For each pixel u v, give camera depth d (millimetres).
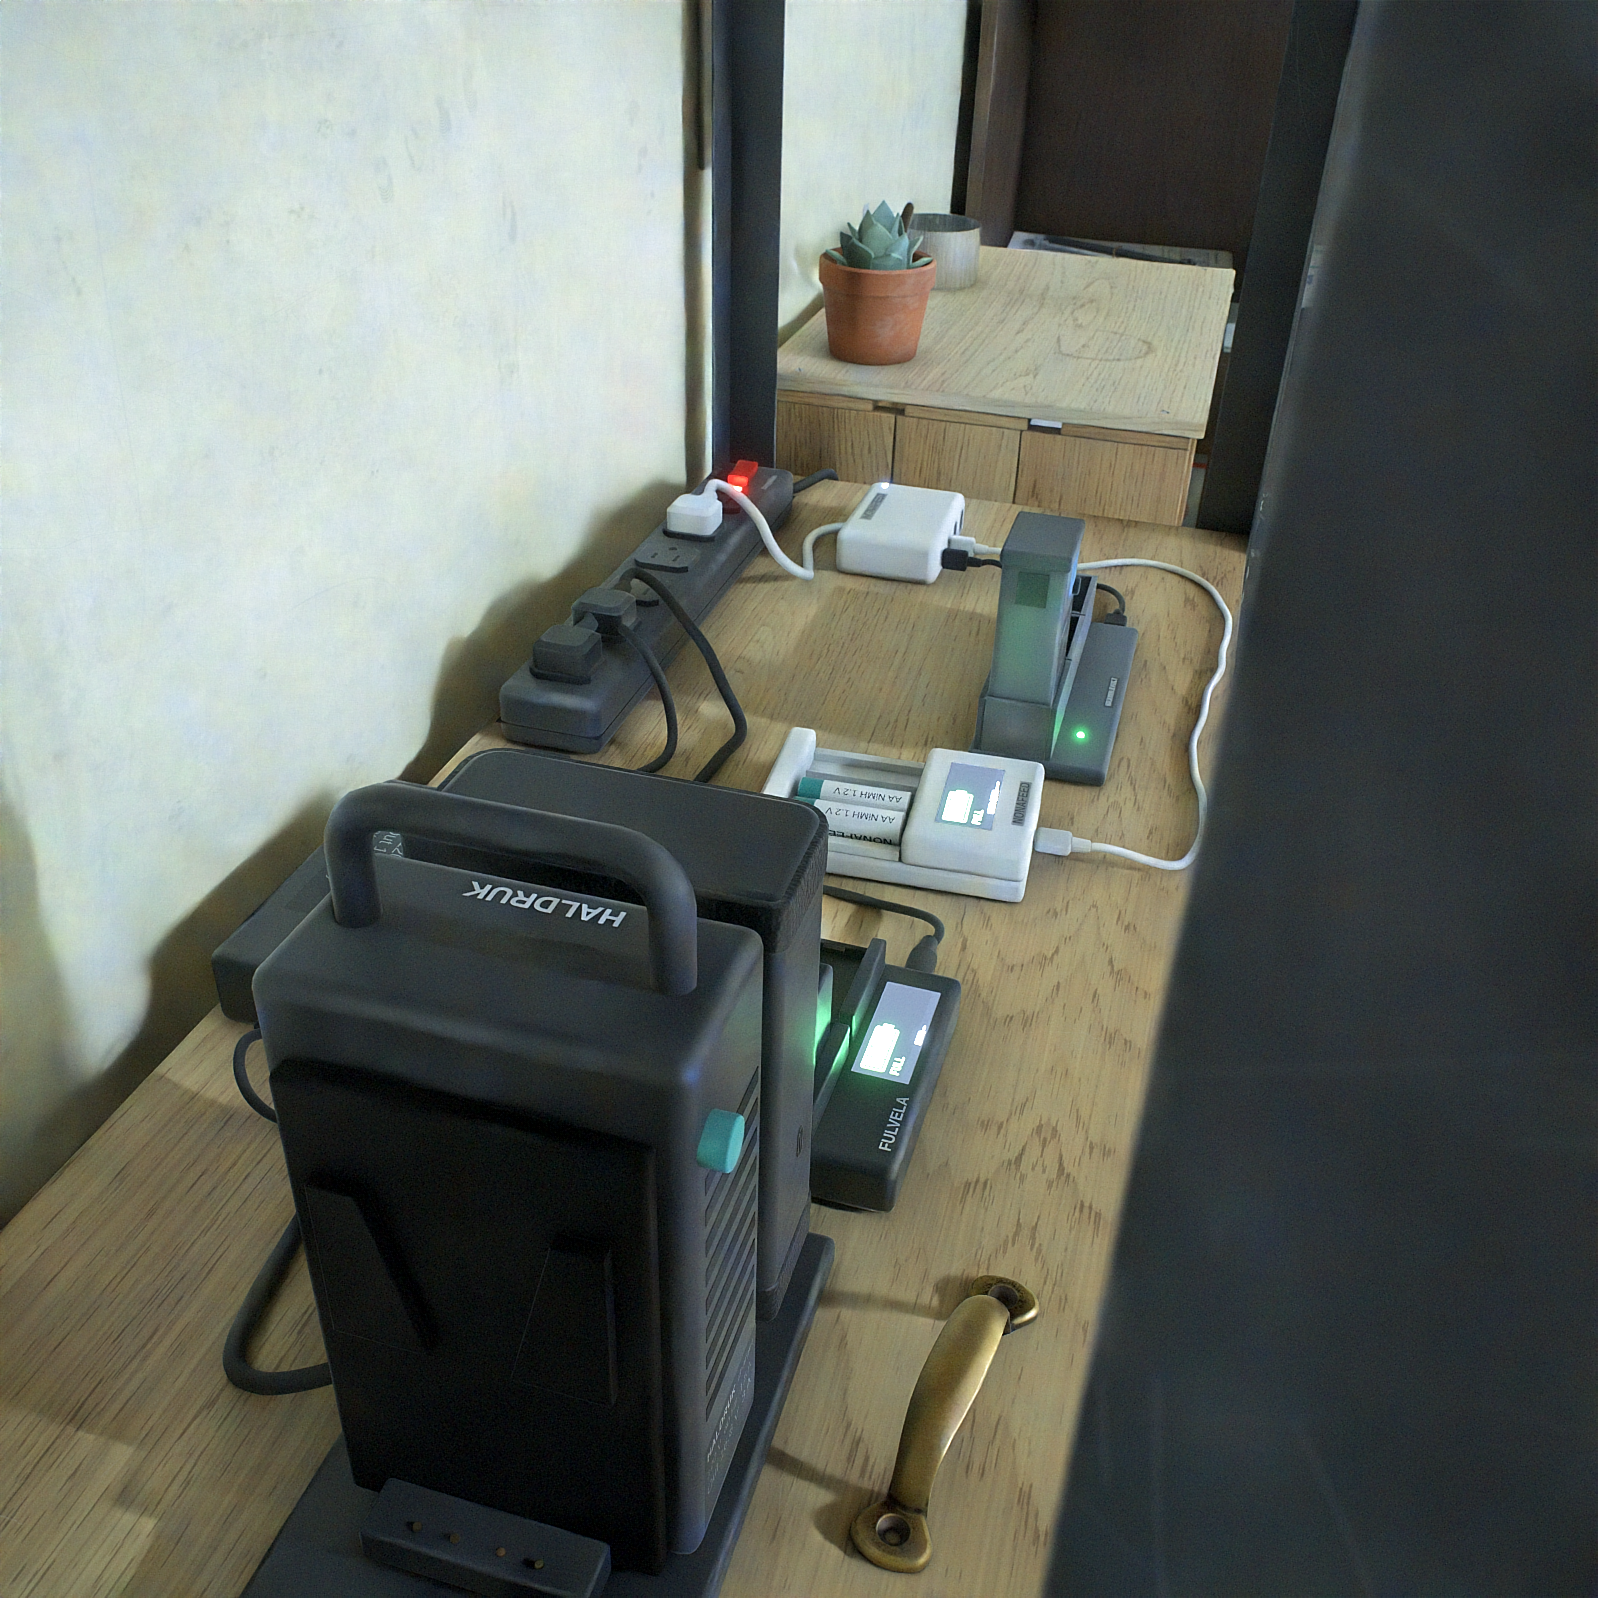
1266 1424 90
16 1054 499
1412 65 53
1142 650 837
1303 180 871
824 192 1256
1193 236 2004
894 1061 517
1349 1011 74
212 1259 465
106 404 487
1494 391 58
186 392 524
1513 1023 72
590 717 707
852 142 1314
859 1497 405
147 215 490
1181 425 1023
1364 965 72
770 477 956
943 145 1691
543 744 723
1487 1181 77
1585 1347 80
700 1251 320
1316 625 65
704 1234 320
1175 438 1029
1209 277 1364
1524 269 56
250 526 573
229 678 576
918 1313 456
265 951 541
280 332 570
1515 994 71
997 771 670
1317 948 73
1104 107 1956
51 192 449
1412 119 54
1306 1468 91
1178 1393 91
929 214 1331
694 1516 367
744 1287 371
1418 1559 93
